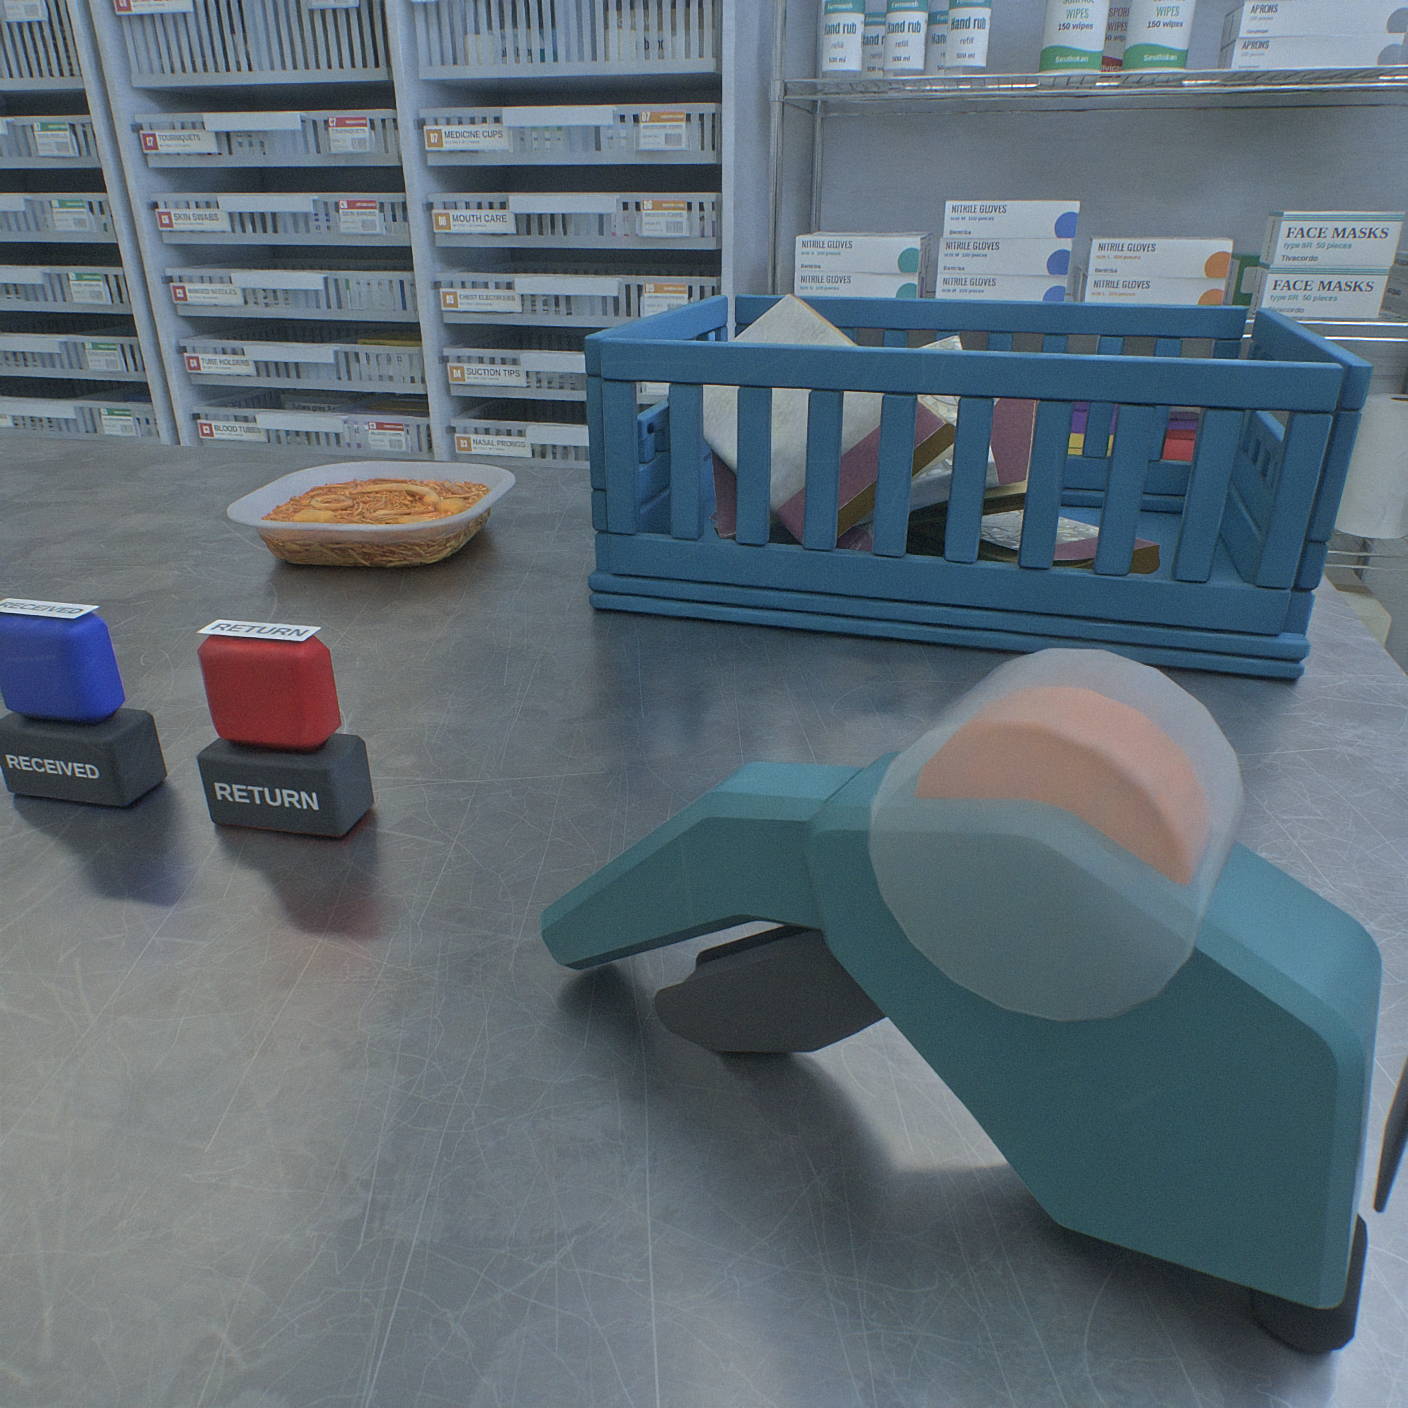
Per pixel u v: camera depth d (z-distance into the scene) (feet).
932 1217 0.895
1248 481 2.320
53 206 7.865
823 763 1.605
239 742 1.403
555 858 1.377
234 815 1.427
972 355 1.790
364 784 1.453
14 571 2.419
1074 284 7.849
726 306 2.768
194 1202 0.909
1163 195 7.489
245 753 1.397
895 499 1.922
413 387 7.976
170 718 1.744
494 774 1.575
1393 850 1.392
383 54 7.361
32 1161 0.948
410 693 1.830
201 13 8.020
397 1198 0.913
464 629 2.096
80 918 1.265
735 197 6.732
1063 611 1.920
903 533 1.945
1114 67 6.571
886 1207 0.904
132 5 7.149
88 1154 0.955
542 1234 0.881
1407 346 7.506
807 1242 0.874
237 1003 1.132
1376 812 1.477
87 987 1.155
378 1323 0.812
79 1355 0.790
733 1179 0.930
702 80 7.013
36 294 8.402
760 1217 0.895
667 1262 0.858
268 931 1.242
